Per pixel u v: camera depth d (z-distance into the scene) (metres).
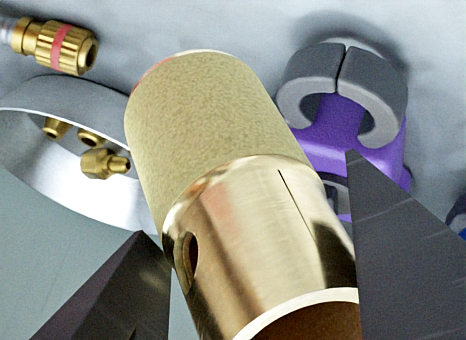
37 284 0.542
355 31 0.304
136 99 0.147
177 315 0.521
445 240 0.084
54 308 0.533
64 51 0.364
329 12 0.299
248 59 0.350
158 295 0.132
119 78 0.410
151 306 0.130
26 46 0.372
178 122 0.133
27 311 0.533
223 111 0.132
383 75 0.297
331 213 0.120
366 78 0.294
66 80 0.421
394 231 0.091
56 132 0.455
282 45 0.331
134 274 0.128
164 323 0.132
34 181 0.516
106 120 0.402
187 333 0.515
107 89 0.419
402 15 0.285
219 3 0.319
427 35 0.290
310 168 0.128
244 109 0.133
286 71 0.315
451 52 0.294
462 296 0.074
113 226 0.557
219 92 0.137
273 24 0.319
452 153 0.360
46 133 0.460
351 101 0.341
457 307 0.073
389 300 0.080
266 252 0.108
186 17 0.337
